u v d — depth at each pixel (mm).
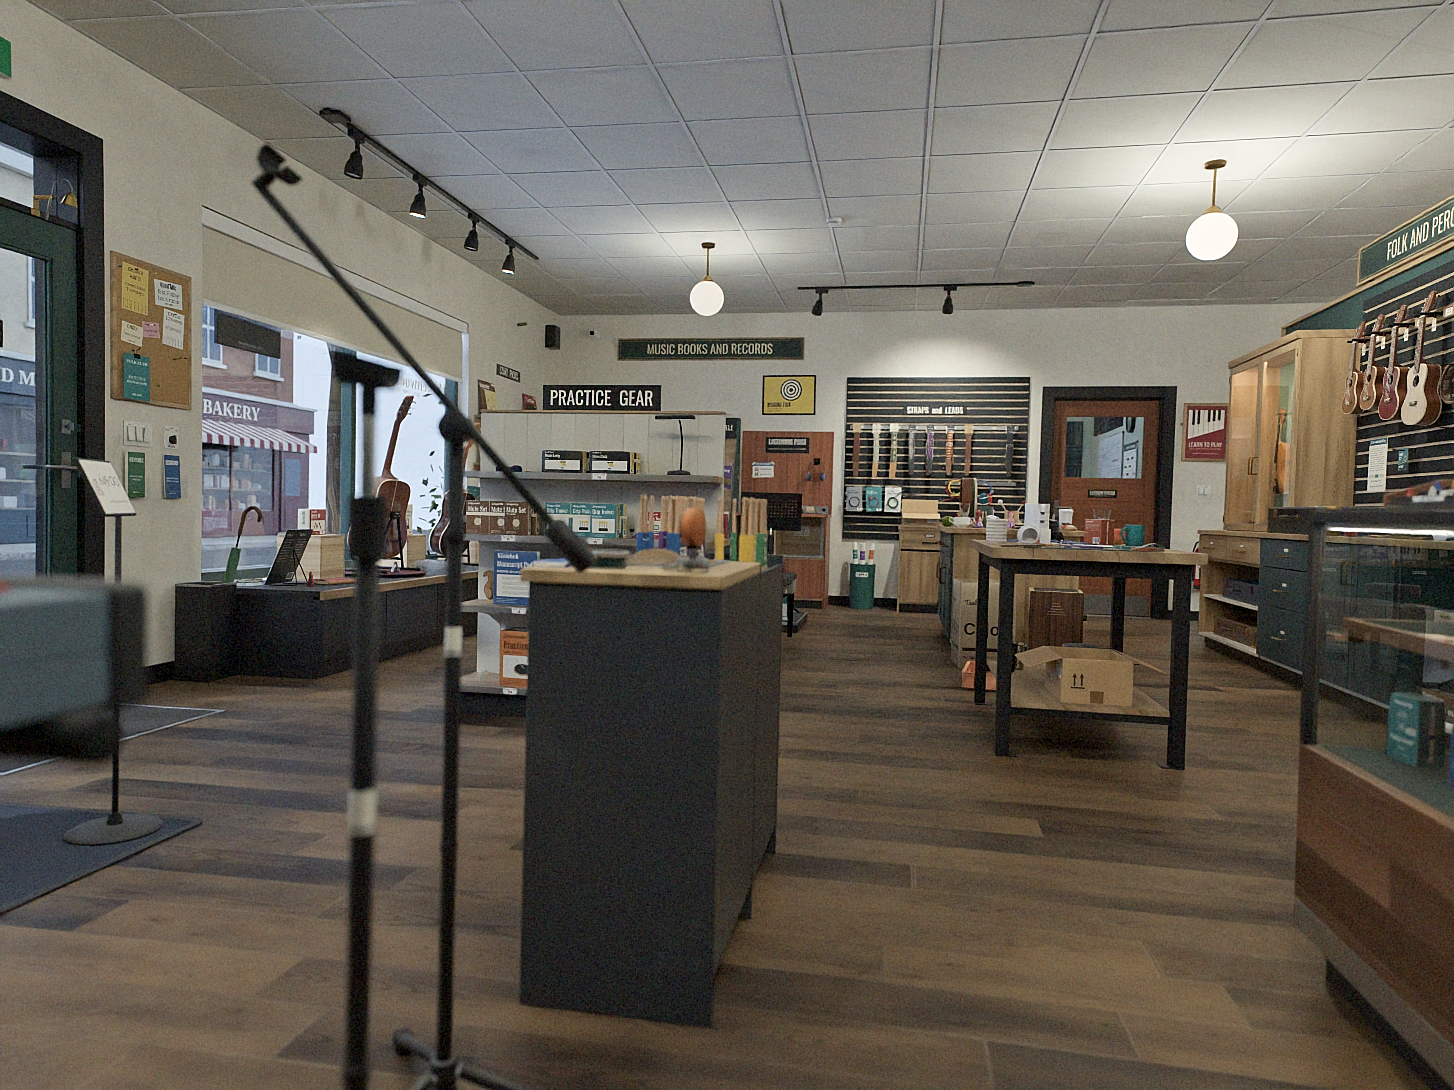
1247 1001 1835
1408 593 4257
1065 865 2508
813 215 6331
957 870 2448
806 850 2559
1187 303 8661
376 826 2670
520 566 4165
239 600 4890
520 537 4110
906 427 9203
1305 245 6816
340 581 5235
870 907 2203
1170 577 3504
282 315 5552
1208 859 2589
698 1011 1680
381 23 3976
